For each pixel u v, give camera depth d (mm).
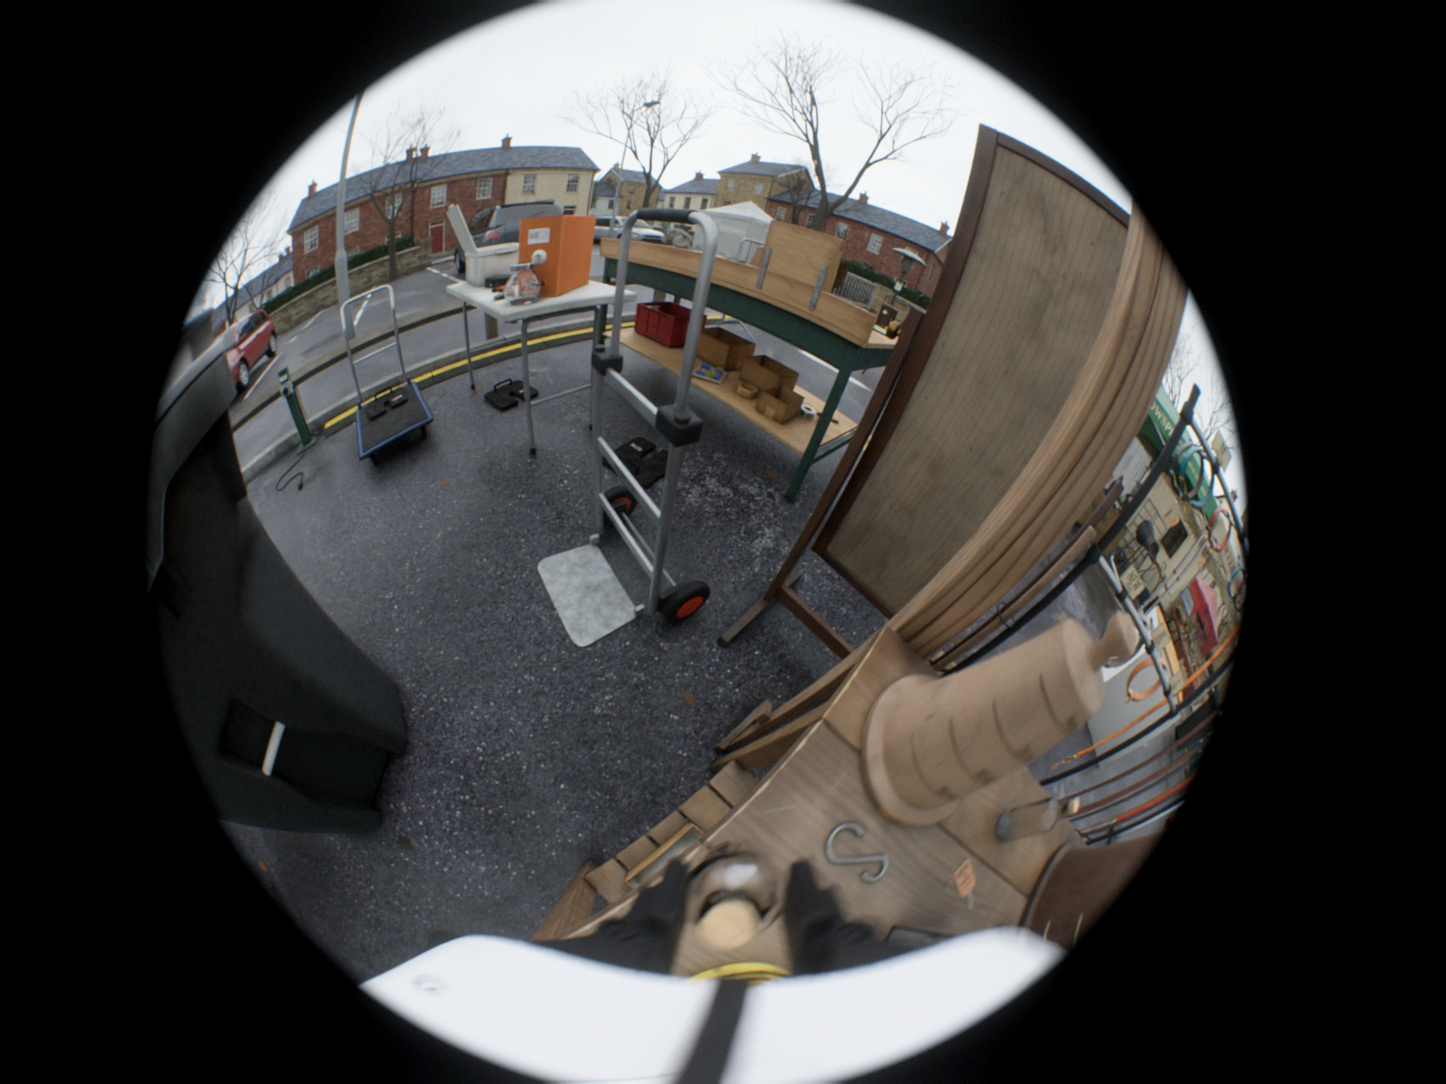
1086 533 380
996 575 227
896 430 666
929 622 300
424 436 1526
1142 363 58
